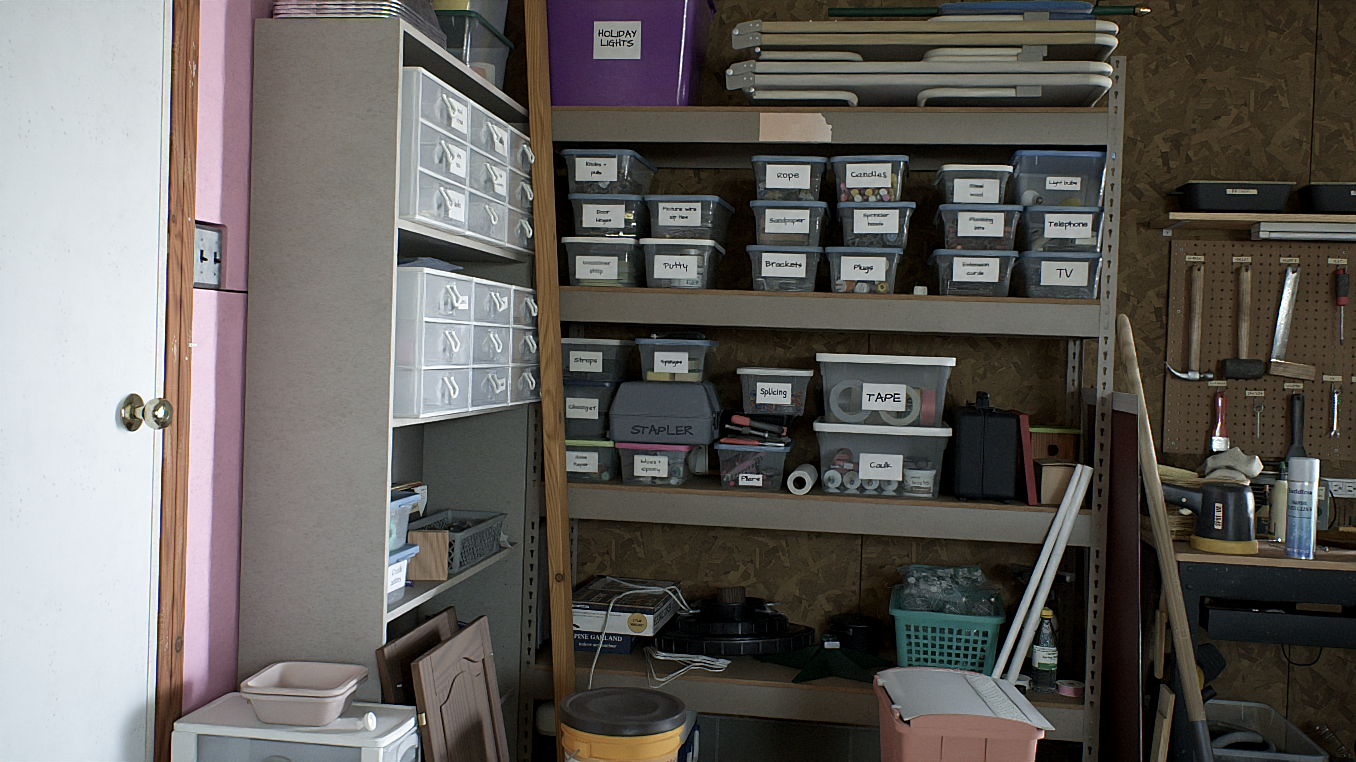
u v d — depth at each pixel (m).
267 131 2.373
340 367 2.358
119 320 1.989
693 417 3.255
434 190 2.489
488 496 3.327
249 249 2.383
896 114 3.152
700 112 3.228
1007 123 3.111
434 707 2.241
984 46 3.072
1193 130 3.505
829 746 3.685
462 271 3.329
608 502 3.281
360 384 2.353
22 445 1.771
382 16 2.331
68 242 1.856
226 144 2.300
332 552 2.366
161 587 2.139
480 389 2.776
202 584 2.276
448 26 3.025
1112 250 3.075
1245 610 2.875
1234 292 3.473
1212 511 2.924
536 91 3.163
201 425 2.252
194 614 2.252
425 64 2.638
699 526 3.737
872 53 3.181
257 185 2.378
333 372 2.360
